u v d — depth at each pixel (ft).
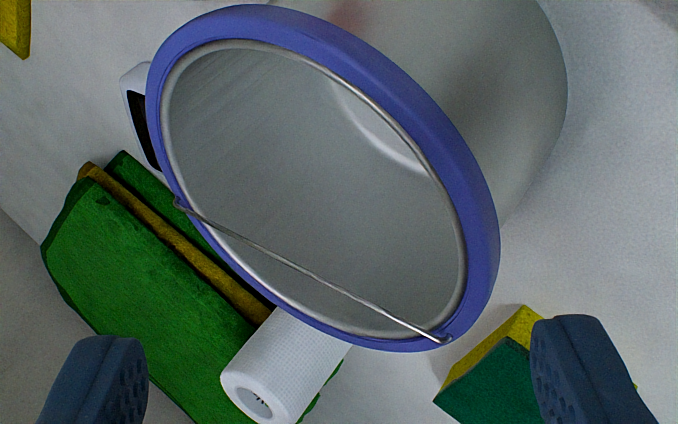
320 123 0.914
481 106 0.590
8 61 1.396
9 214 1.980
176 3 0.997
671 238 0.779
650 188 0.753
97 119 1.342
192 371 1.526
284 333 1.130
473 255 0.566
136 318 1.523
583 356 0.374
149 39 1.087
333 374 1.410
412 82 0.520
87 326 2.008
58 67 1.300
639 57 0.668
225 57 0.727
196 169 0.772
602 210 0.807
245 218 0.819
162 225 1.319
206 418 1.690
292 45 0.530
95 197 1.282
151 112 0.702
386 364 1.317
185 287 1.290
